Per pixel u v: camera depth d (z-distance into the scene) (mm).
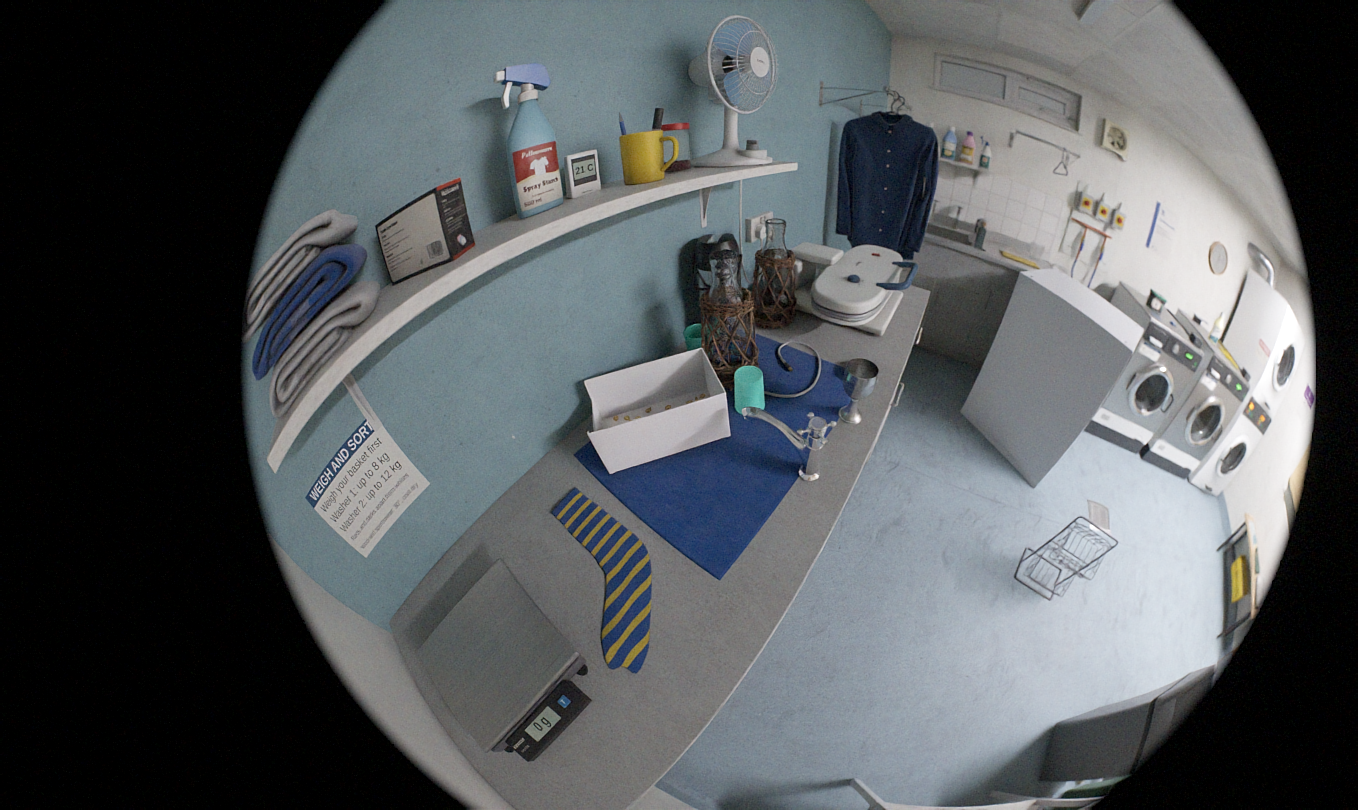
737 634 425
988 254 1878
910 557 1293
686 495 629
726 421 719
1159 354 1205
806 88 1069
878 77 1677
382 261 231
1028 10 585
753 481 663
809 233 1598
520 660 275
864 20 1198
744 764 586
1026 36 868
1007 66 1339
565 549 502
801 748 651
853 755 610
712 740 664
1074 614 880
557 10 258
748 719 751
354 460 212
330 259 89
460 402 442
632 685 330
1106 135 1152
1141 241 1409
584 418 764
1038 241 2004
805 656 969
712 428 712
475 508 495
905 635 1011
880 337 1087
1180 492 1174
